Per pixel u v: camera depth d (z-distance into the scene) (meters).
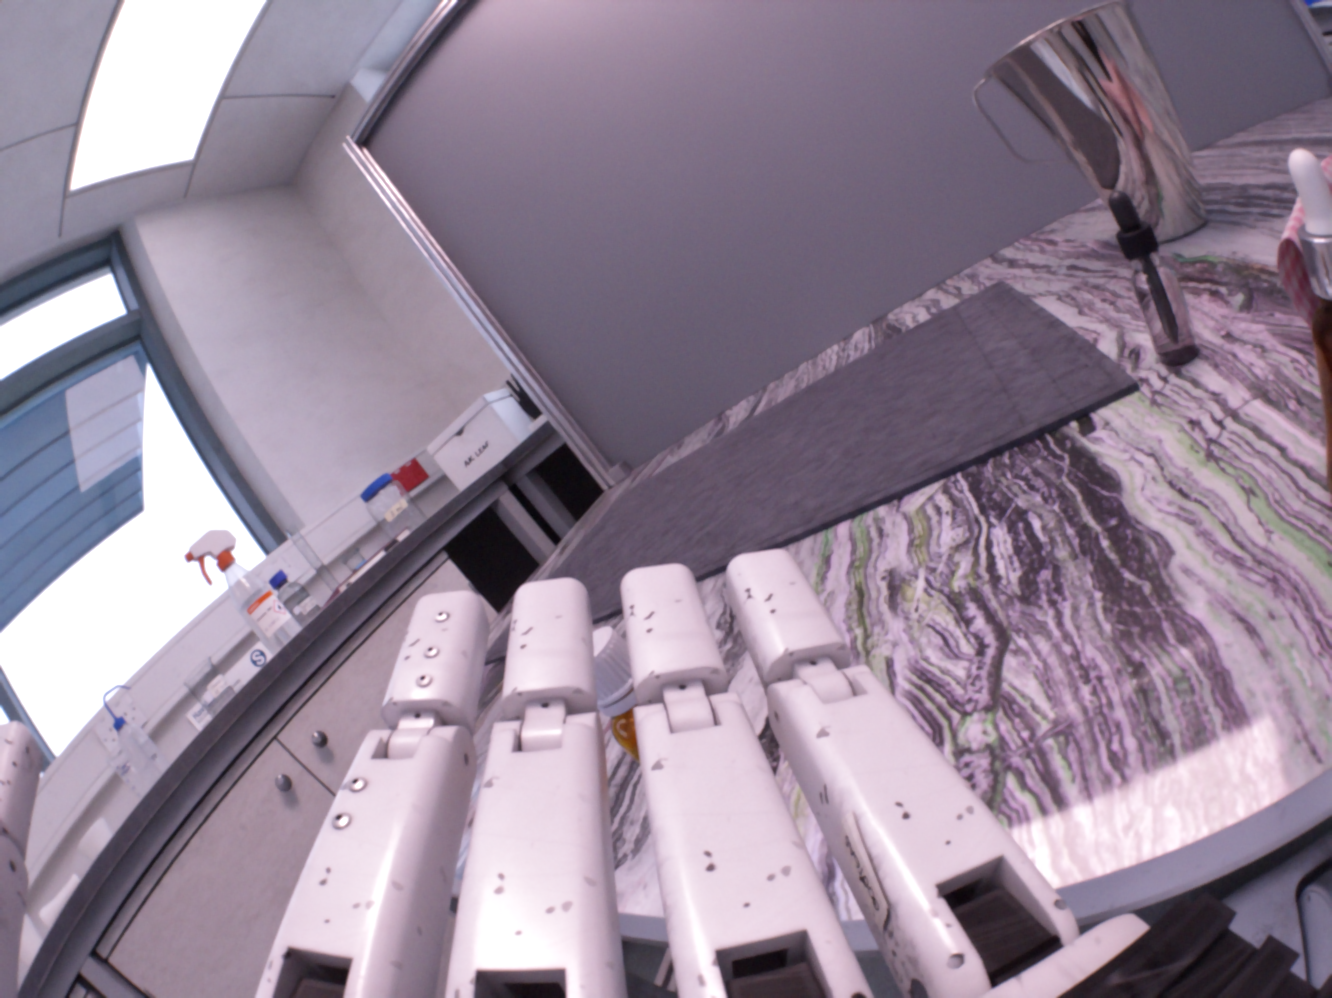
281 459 1.364
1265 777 0.053
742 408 0.782
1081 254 0.370
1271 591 0.078
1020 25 0.390
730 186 0.666
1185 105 0.334
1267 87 0.210
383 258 1.759
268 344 1.424
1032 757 0.108
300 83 1.161
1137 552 0.129
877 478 0.293
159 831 0.366
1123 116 0.207
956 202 0.578
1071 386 0.221
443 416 1.987
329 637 0.710
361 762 0.057
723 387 0.839
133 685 0.746
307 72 1.136
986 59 0.443
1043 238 0.501
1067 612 0.136
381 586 0.822
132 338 1.155
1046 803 0.095
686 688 0.074
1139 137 0.211
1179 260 0.229
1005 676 0.136
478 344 1.850
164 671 0.831
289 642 0.629
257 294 1.423
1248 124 0.281
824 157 0.604
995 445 0.233
